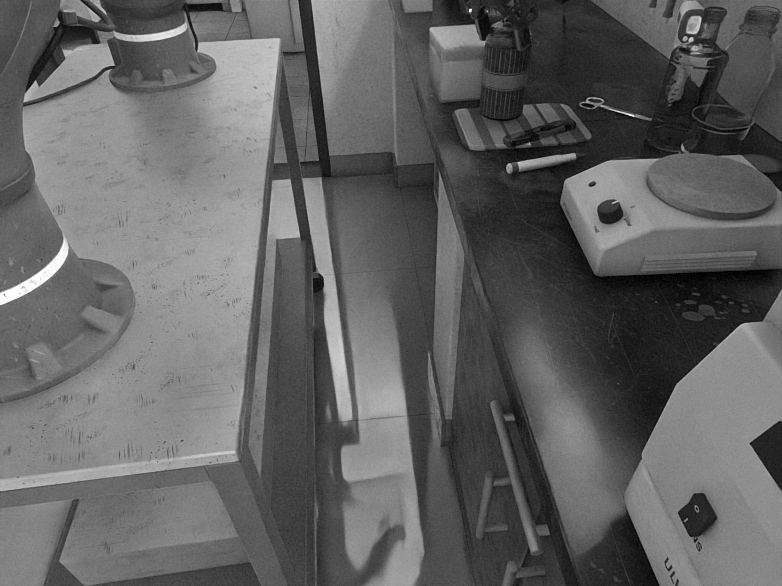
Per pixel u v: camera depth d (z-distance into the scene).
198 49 1.241
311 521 1.012
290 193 2.262
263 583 0.647
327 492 1.273
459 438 1.172
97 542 0.876
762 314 0.579
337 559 1.160
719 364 0.300
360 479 1.296
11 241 0.469
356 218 2.116
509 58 0.860
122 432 0.482
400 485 1.282
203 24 4.041
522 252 0.667
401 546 1.178
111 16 1.014
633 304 0.595
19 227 0.472
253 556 0.597
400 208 2.162
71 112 0.994
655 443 0.354
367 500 1.256
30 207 0.479
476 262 0.656
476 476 1.000
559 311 0.589
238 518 0.539
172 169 0.832
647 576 0.388
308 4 1.904
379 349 1.603
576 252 0.665
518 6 0.775
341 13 1.936
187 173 0.822
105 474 0.463
